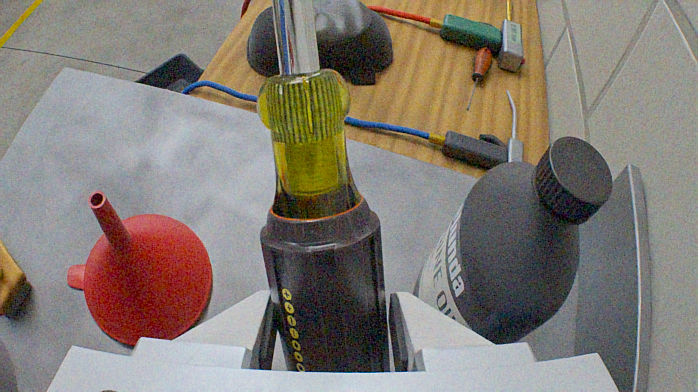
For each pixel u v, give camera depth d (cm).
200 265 35.3
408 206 42.2
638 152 36.8
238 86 61.2
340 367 12.8
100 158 41.2
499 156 56.6
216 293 35.9
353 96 62.3
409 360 11.6
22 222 36.4
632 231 32.1
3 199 37.2
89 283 32.5
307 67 11.4
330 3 62.4
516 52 66.3
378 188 42.8
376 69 64.8
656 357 25.4
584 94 53.6
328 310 12.2
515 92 67.1
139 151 42.1
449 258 28.1
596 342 32.6
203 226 38.8
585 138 51.0
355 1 63.3
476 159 57.3
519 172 25.5
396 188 43.0
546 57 72.7
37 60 169.6
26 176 39.0
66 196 38.6
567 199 19.9
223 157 42.8
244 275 37.0
